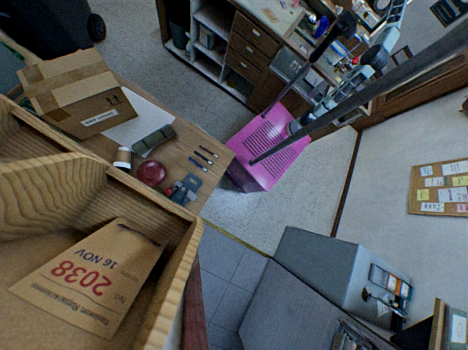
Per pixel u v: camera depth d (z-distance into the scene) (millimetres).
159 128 641
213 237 1506
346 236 1761
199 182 673
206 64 1744
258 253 1618
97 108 491
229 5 1352
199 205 669
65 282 120
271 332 1101
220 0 1330
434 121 1534
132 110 602
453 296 849
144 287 187
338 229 1906
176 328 163
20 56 530
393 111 2024
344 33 560
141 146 594
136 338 108
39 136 218
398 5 657
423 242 1138
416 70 257
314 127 510
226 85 1774
